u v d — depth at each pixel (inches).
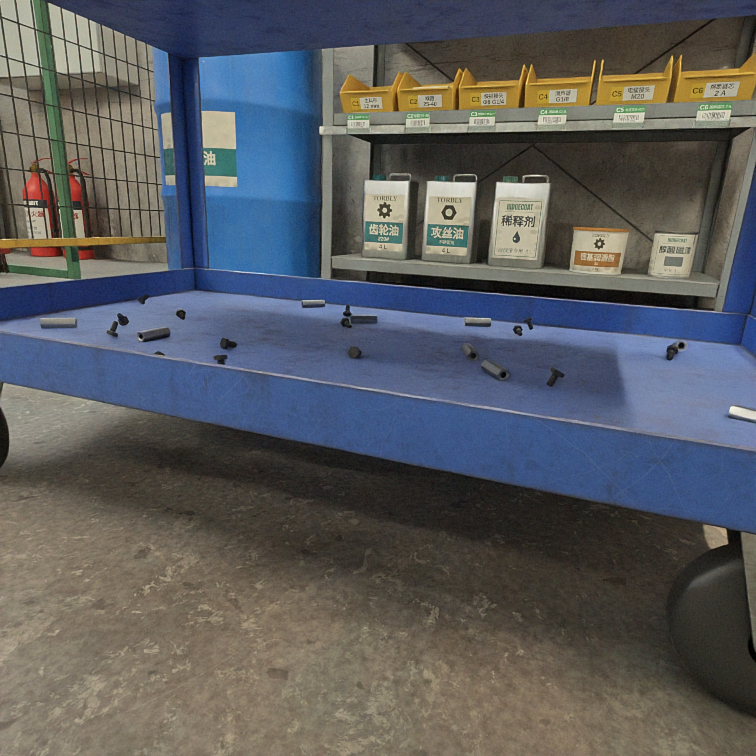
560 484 10.01
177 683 11.72
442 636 13.33
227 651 12.61
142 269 90.30
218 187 68.19
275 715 11.06
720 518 9.16
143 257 104.39
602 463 9.64
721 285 55.44
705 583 11.11
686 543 17.75
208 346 19.50
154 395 13.11
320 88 74.41
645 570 16.25
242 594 14.50
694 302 71.66
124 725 10.73
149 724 10.77
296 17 22.64
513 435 10.10
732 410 14.24
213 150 66.96
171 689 11.57
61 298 24.62
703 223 69.10
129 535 16.91
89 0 21.86
